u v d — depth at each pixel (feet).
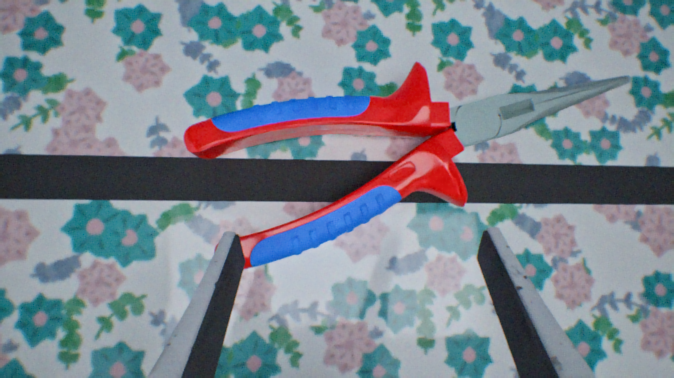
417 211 0.566
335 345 0.530
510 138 0.595
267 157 0.554
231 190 0.543
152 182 0.533
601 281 0.580
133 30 0.559
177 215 0.532
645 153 0.614
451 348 0.545
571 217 0.588
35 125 0.528
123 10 0.561
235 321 0.521
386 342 0.537
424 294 0.551
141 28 0.560
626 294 0.581
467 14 0.615
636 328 0.576
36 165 0.521
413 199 0.567
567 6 0.635
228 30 0.573
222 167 0.545
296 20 0.585
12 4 0.546
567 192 0.592
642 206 0.602
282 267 0.537
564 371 0.243
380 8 0.601
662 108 0.628
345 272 0.544
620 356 0.568
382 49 0.593
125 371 0.500
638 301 0.581
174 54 0.560
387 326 0.540
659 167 0.613
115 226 0.522
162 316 0.513
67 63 0.543
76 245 0.514
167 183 0.535
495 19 0.619
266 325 0.525
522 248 0.574
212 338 0.299
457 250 0.564
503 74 0.608
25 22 0.545
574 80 0.618
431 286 0.554
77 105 0.537
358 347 0.533
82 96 0.540
